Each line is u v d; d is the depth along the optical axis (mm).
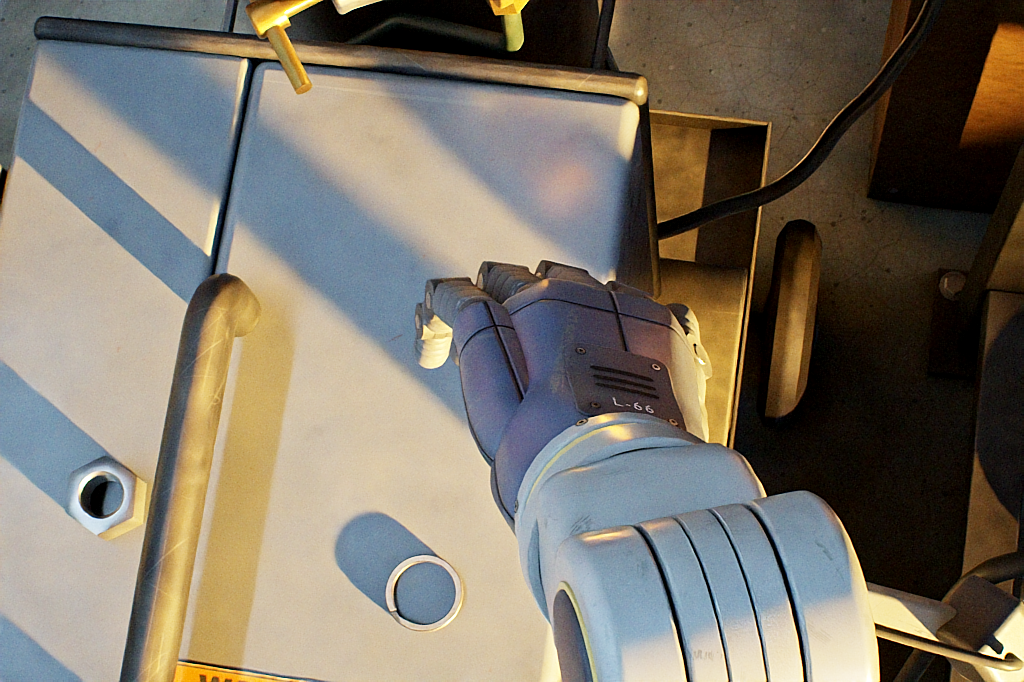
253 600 891
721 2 1850
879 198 1785
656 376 649
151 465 910
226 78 952
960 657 566
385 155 936
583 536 512
